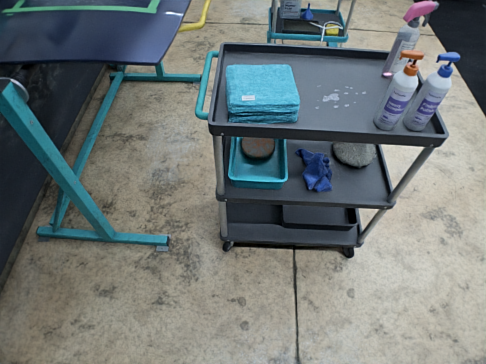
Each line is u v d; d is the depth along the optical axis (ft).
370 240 4.991
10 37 2.815
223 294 4.511
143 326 4.246
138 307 4.396
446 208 5.324
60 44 2.743
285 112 2.719
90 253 4.869
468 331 4.143
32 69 2.821
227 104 2.873
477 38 8.686
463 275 4.618
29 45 2.743
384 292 4.499
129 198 5.467
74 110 6.351
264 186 3.650
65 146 6.093
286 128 2.609
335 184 3.758
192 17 9.178
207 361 3.994
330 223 4.421
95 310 4.361
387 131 2.591
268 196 3.663
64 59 2.651
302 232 4.631
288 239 4.567
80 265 4.751
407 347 4.051
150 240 4.849
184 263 4.787
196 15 9.249
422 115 2.585
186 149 6.118
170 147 6.150
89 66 6.829
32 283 4.571
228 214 4.812
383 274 4.659
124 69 7.160
